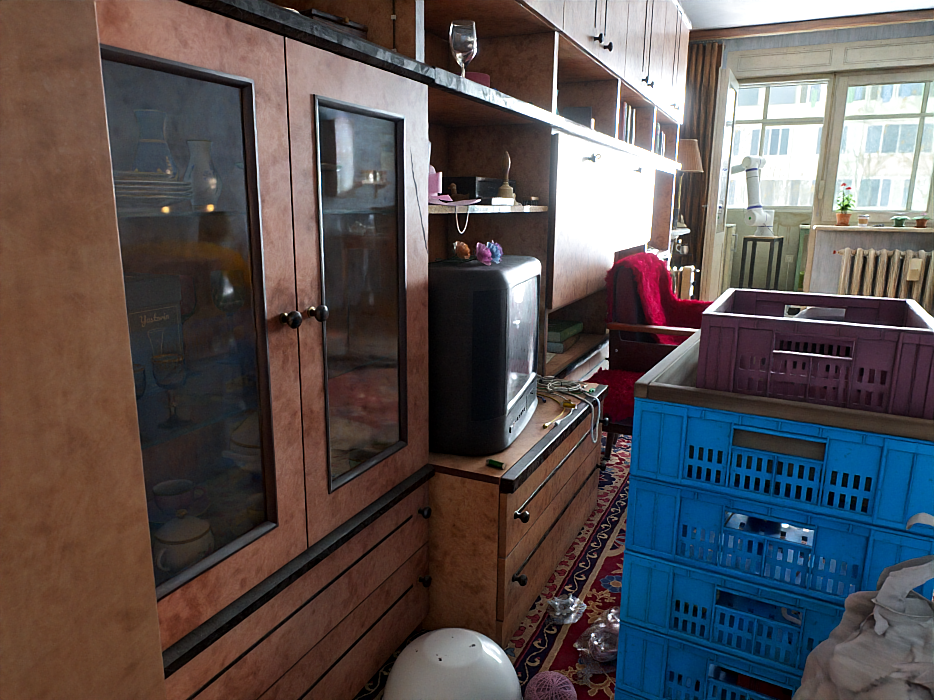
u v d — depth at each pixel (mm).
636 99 3459
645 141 3756
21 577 529
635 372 2800
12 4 480
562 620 1719
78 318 550
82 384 560
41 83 504
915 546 852
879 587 779
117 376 589
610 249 3006
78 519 569
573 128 2275
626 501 2413
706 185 6216
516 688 1373
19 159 495
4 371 501
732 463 949
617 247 3129
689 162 5884
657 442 995
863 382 875
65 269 536
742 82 6258
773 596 953
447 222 2398
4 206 489
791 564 936
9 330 502
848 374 1163
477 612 1599
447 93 1617
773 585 950
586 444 2136
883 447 849
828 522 899
